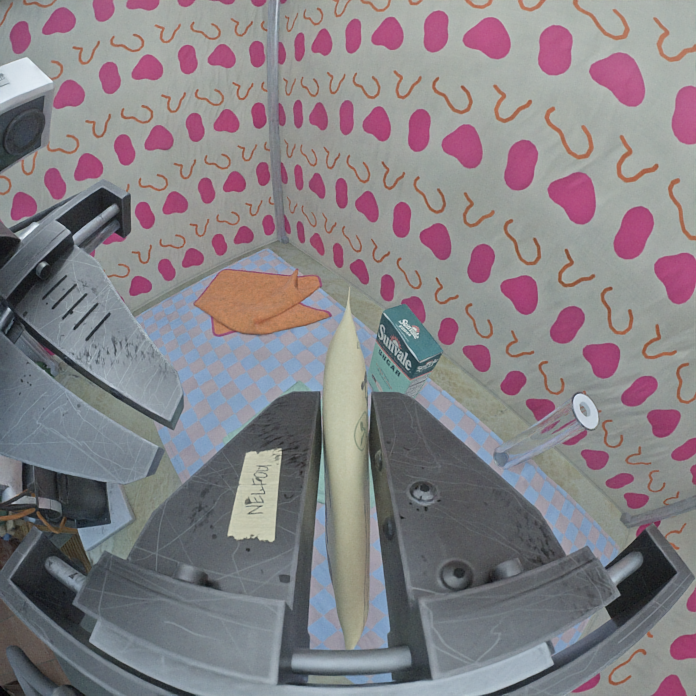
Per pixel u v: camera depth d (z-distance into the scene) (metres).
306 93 0.378
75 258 0.057
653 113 0.077
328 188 0.505
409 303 0.521
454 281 0.411
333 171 0.466
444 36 0.173
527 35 0.114
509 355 0.396
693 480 0.149
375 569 0.274
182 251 0.554
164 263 0.534
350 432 0.074
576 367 0.303
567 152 0.180
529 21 0.099
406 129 0.309
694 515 0.125
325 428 0.078
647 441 0.227
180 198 0.465
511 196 0.265
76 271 0.057
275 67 0.366
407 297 0.516
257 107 0.432
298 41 0.295
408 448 0.066
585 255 0.229
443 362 0.512
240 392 0.435
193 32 0.210
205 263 0.627
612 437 0.283
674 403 0.179
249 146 0.495
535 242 0.274
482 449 0.398
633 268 0.184
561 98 0.145
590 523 0.291
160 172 0.390
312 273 0.660
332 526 0.078
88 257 0.061
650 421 0.218
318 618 0.224
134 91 0.231
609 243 0.197
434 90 0.240
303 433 0.071
